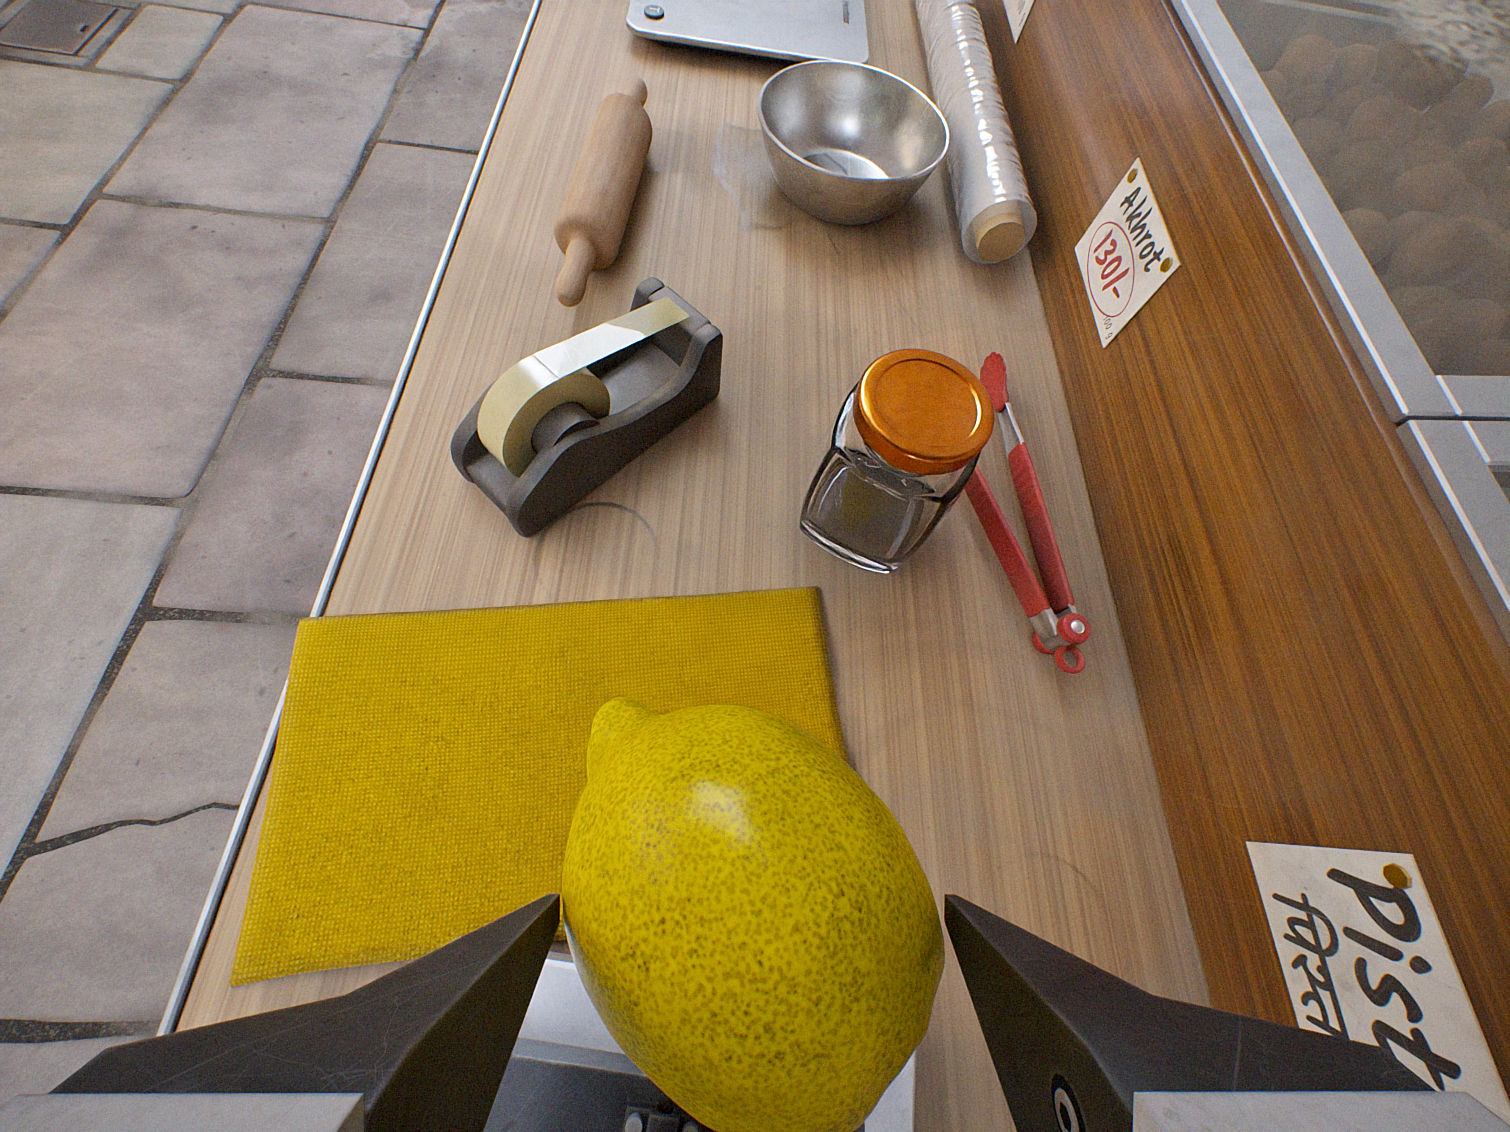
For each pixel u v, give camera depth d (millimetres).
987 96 459
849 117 461
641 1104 191
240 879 230
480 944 96
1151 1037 71
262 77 1619
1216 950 250
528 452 282
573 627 285
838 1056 95
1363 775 200
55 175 1390
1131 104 342
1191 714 271
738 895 99
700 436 343
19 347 1192
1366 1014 193
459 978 85
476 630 279
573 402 282
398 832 240
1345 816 204
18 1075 761
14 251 1287
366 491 306
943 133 416
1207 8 301
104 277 1287
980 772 282
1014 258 444
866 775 275
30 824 874
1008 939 100
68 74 1535
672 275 394
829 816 113
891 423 234
